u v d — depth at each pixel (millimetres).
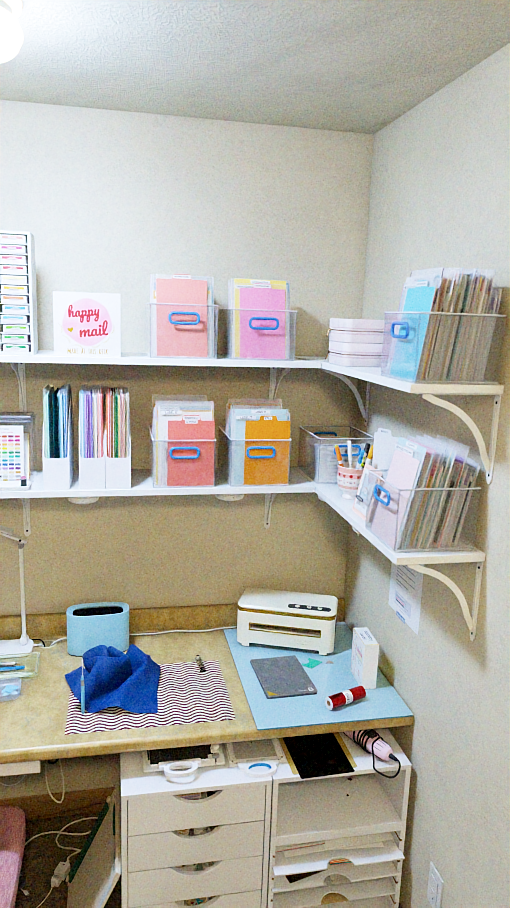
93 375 2210
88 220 2111
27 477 2088
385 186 2139
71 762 2474
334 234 2272
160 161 2118
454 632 1724
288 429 2098
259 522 2429
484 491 1579
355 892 2004
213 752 1895
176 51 1580
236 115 2072
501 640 1514
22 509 2253
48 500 2264
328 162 2220
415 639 1948
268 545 2454
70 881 2178
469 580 1649
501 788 1518
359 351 1902
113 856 1908
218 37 1491
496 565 1532
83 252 2127
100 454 2015
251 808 1851
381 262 2175
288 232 2241
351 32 1441
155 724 1870
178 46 1550
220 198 2176
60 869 2225
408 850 2005
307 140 2193
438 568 1807
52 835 2405
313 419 2390
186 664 2193
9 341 1898
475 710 1626
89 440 2001
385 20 1378
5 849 1810
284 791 2068
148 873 1828
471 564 1639
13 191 2053
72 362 1919
